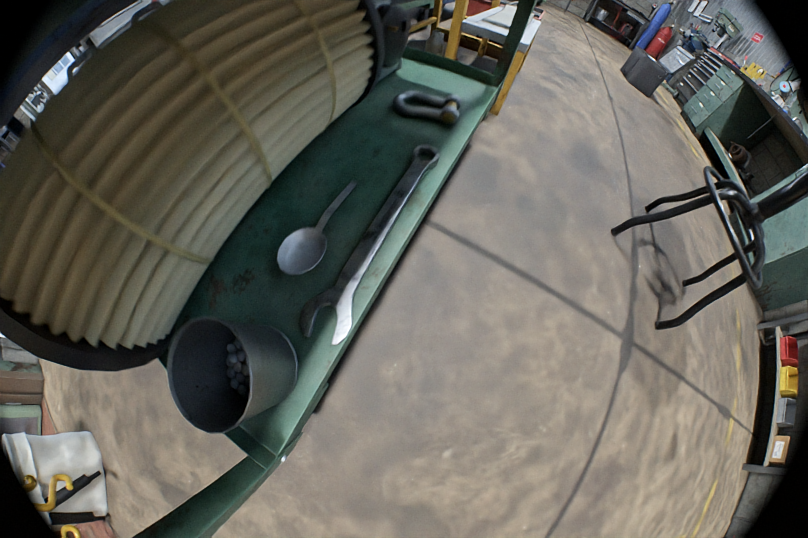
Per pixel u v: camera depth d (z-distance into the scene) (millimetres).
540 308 429
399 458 325
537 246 478
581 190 553
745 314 437
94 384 277
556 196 534
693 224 581
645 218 401
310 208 290
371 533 263
